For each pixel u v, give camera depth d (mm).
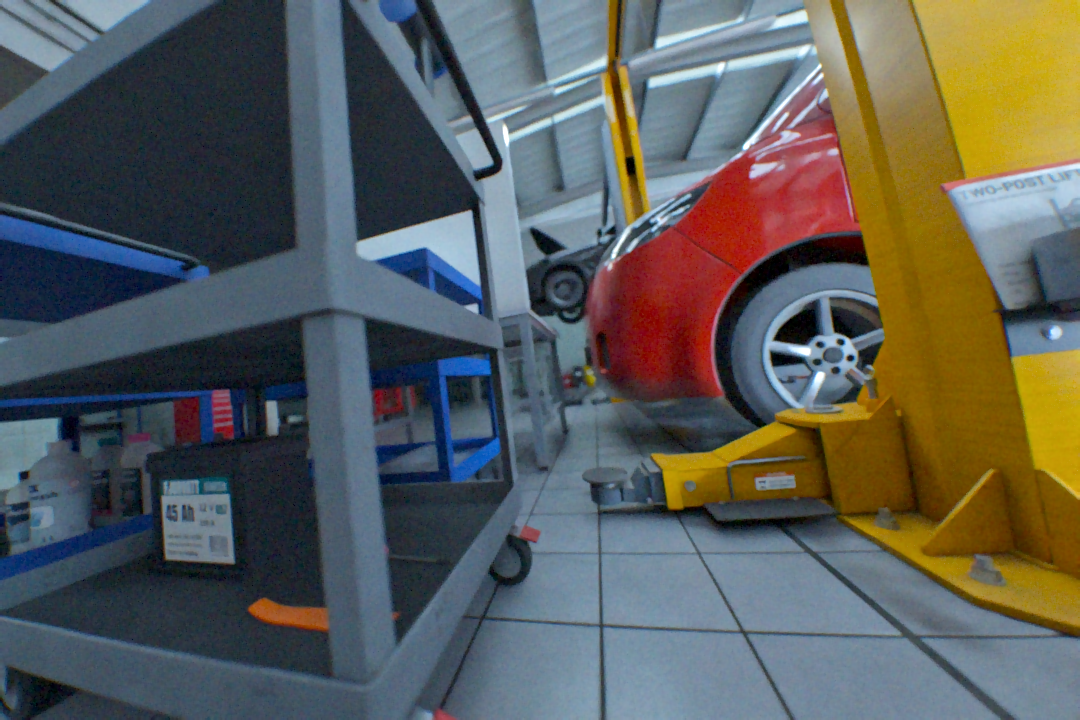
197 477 491
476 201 665
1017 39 444
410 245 1490
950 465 534
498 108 4427
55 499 620
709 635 419
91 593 453
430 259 848
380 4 3327
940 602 410
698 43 3798
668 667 381
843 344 1064
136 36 312
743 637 408
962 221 444
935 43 471
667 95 6620
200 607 394
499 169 611
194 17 292
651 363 1225
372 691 213
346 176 268
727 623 434
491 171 618
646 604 492
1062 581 387
